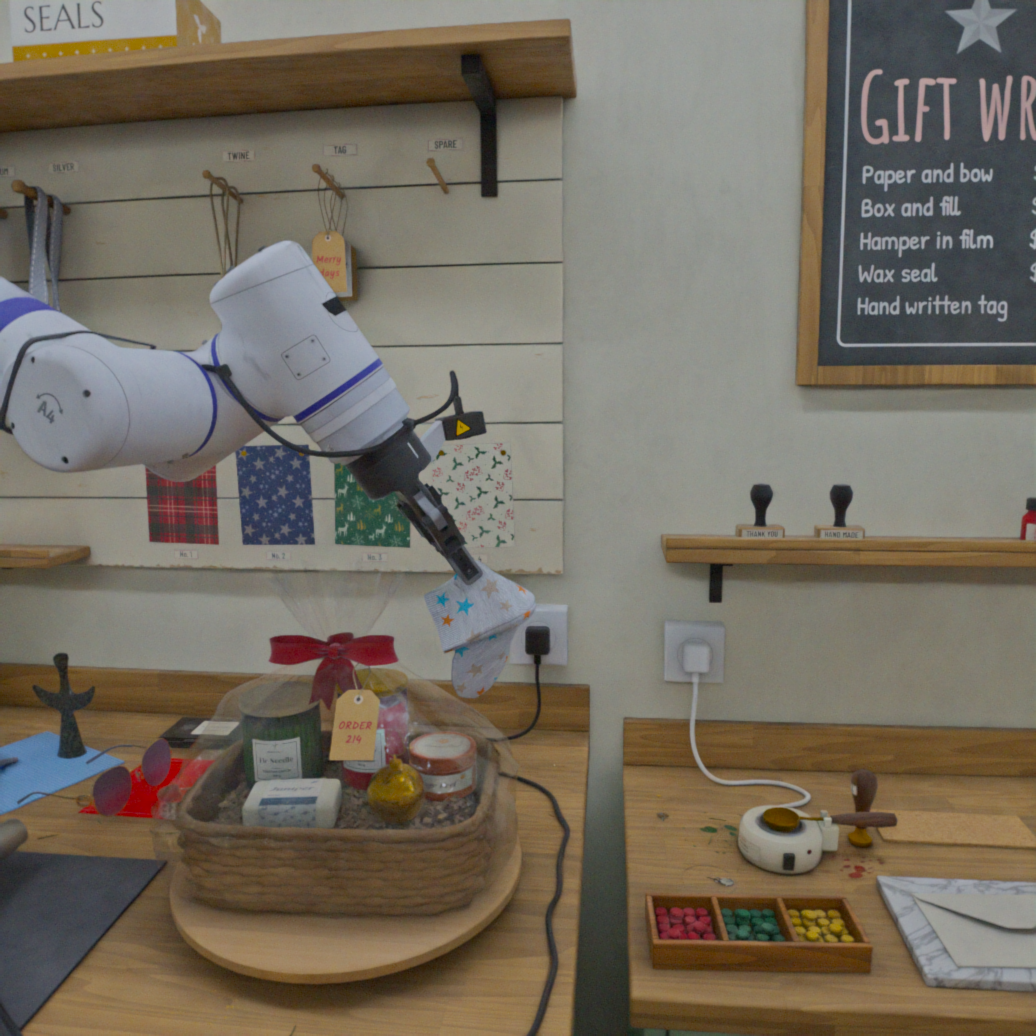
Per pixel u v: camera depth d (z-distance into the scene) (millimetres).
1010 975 737
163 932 759
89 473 1239
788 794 1113
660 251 1112
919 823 1021
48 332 640
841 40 1033
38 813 977
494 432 1156
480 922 721
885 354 1087
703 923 807
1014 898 845
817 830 947
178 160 1148
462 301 1133
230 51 942
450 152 1104
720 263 1105
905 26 1021
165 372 676
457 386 803
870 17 1024
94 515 1248
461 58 942
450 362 1148
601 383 1149
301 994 679
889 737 1158
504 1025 644
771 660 1182
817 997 734
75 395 601
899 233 1061
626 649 1204
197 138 1140
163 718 1270
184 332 1186
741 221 1094
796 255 1092
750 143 1077
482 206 1110
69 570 1291
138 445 651
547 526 1168
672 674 1165
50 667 1302
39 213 1107
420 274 1134
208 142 1139
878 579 1146
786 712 1191
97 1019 648
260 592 1258
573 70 995
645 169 1098
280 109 1116
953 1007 716
